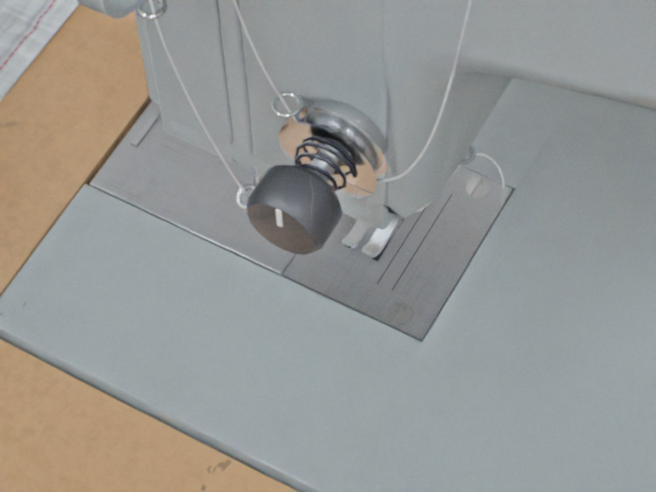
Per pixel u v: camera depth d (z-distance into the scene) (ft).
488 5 1.164
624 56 1.133
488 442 1.660
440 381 1.695
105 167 1.836
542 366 1.701
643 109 1.861
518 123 1.855
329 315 1.737
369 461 1.652
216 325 1.734
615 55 1.137
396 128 1.355
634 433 1.661
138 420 1.691
